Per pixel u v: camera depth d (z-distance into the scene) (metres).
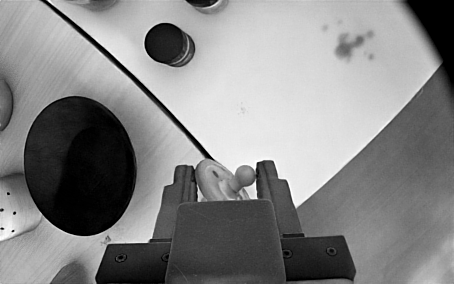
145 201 0.432
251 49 0.307
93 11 0.395
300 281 0.095
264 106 0.319
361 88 0.250
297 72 0.287
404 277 0.788
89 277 0.519
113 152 0.437
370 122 0.254
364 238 0.863
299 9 0.259
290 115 0.306
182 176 0.180
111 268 0.124
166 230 0.147
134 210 0.445
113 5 0.377
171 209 0.159
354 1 0.217
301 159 0.312
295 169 0.318
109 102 0.423
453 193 0.618
